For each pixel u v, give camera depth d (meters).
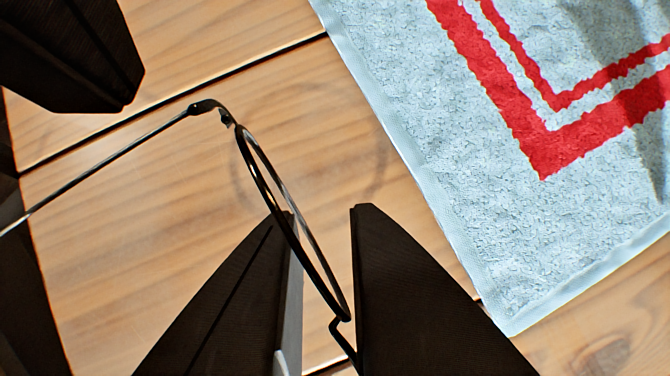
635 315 0.210
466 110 0.230
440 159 0.225
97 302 0.222
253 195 0.230
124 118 0.242
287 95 0.240
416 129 0.229
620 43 0.235
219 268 0.105
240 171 0.233
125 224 0.230
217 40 0.248
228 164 0.234
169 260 0.225
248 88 0.242
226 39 0.248
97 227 0.230
